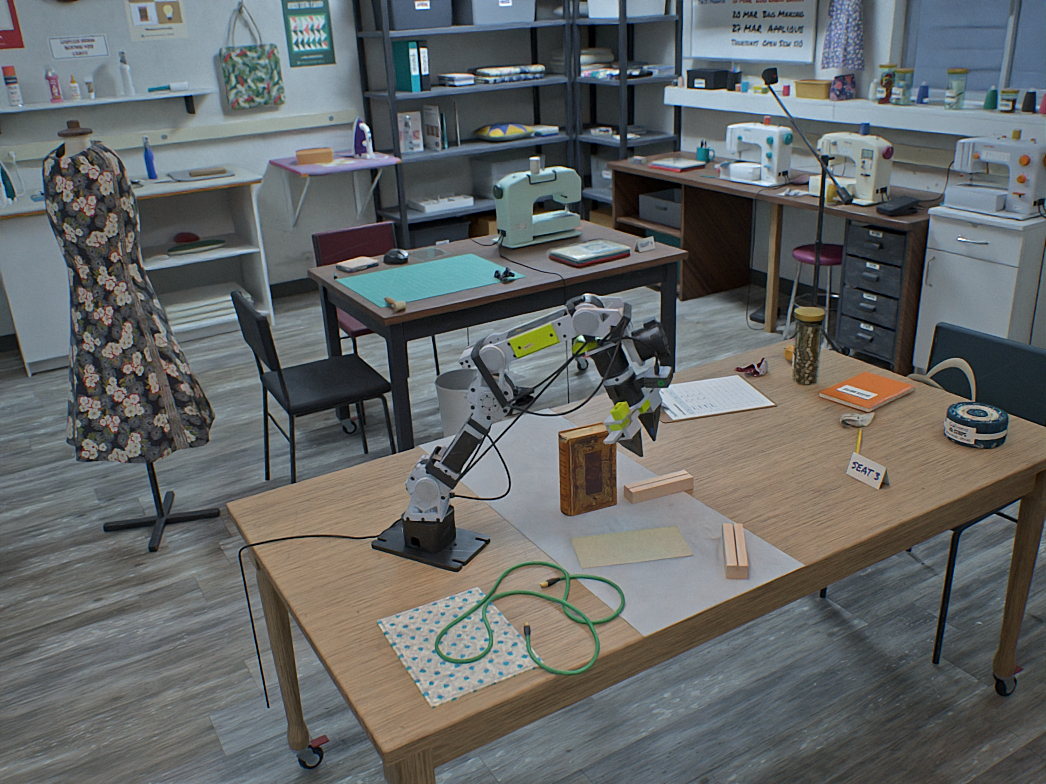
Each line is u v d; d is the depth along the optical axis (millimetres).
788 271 5702
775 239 4947
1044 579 2962
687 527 1914
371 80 6098
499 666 1543
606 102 6866
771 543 1846
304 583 1799
